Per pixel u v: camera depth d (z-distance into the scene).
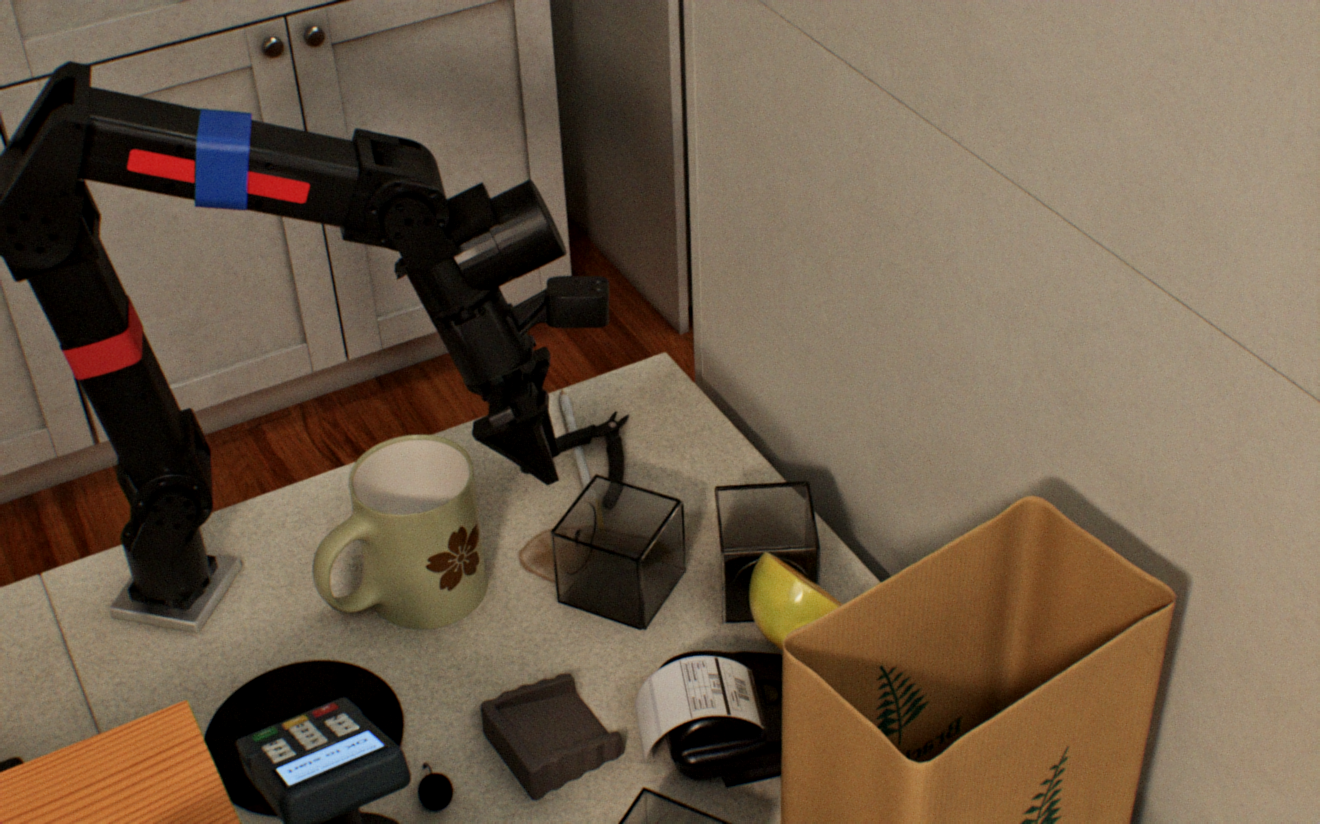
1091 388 1.121
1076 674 0.992
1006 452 1.238
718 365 1.649
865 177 1.291
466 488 1.341
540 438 1.324
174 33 2.338
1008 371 1.202
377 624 1.400
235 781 1.275
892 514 1.427
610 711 1.317
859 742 0.976
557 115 2.704
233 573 1.443
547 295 1.303
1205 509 1.055
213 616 1.415
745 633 1.375
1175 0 0.936
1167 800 1.196
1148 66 0.973
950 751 0.944
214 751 1.298
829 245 1.375
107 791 0.846
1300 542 0.987
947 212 1.206
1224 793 1.133
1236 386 0.994
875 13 1.206
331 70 2.478
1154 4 0.952
